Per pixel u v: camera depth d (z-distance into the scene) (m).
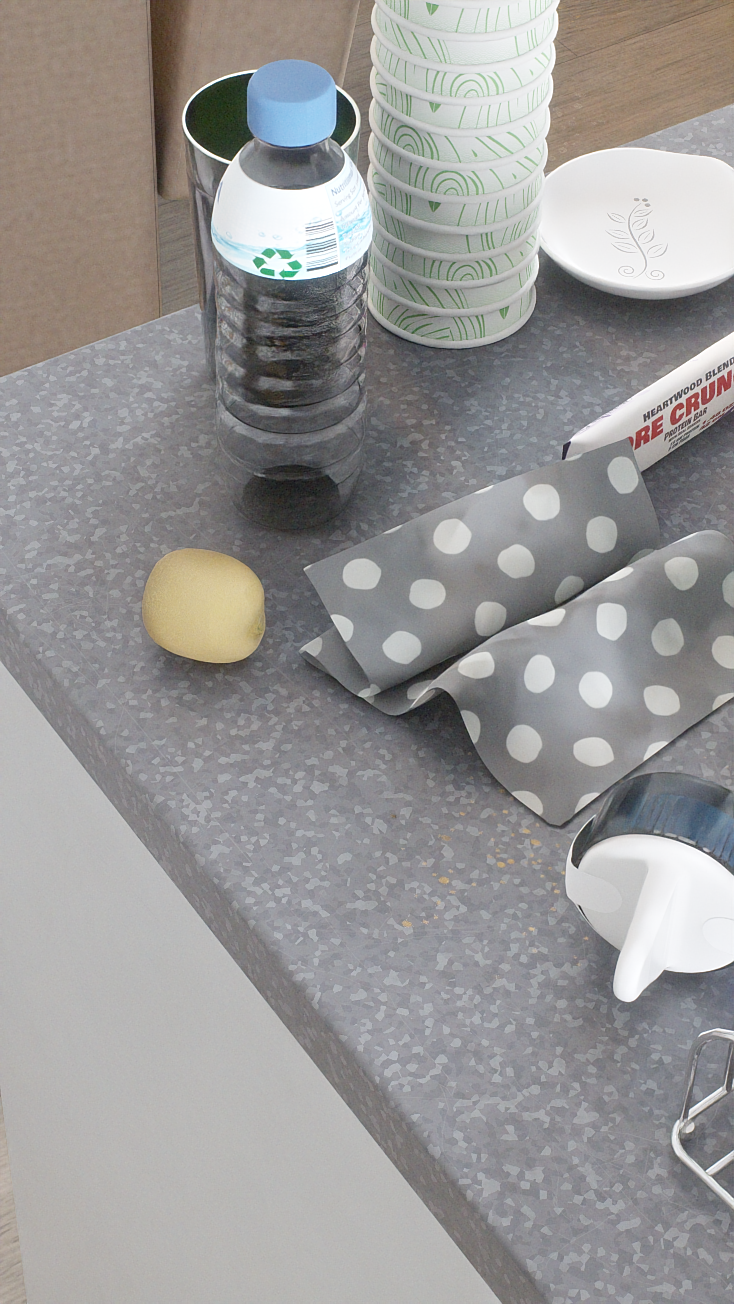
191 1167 1.272
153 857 1.145
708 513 1.174
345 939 1.004
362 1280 1.122
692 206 1.316
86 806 1.198
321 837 1.039
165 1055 1.239
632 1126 0.948
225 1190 1.239
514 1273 0.916
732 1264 0.909
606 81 3.049
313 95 1.022
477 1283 1.010
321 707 1.088
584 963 0.998
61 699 1.100
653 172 1.328
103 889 1.223
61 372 1.233
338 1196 1.107
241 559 1.148
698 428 1.200
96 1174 1.427
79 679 1.096
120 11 2.133
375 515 1.169
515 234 1.220
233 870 1.027
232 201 1.051
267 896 1.018
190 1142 1.258
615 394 1.230
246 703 1.088
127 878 1.187
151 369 1.236
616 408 1.158
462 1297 1.029
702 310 1.274
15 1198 1.611
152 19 2.263
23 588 1.133
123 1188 1.391
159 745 1.071
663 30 3.125
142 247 2.295
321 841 1.038
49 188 2.224
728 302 1.279
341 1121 1.070
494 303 1.239
